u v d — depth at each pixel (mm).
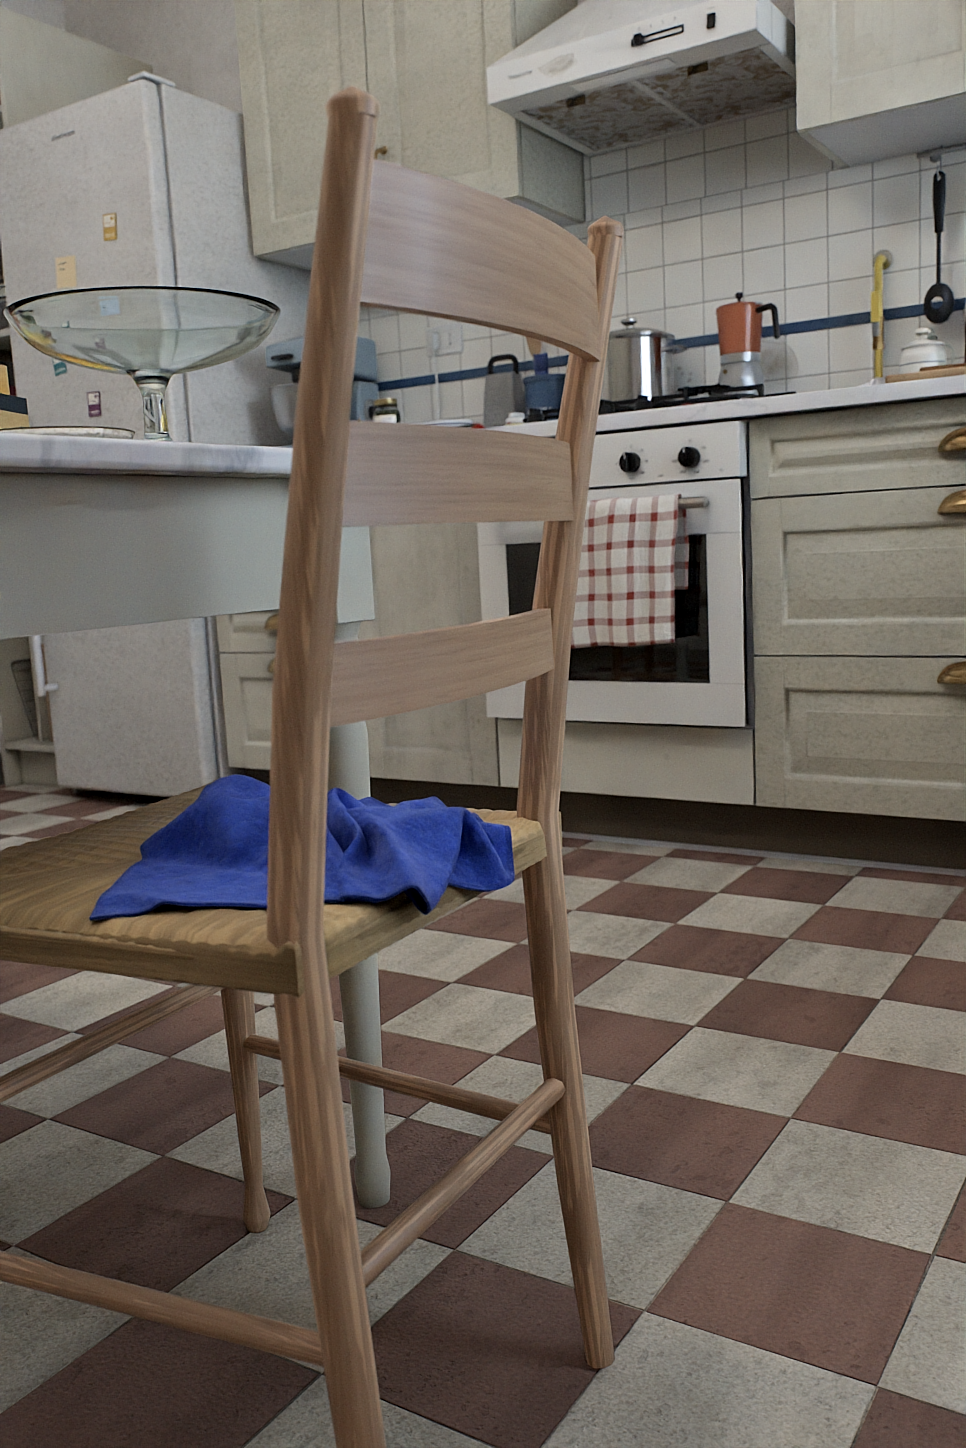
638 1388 966
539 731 922
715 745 2454
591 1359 993
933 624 2192
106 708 3321
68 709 3408
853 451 2221
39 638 3356
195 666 3123
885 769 2283
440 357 3325
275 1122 1450
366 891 747
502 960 1968
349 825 803
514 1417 942
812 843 2440
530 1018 1724
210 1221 1242
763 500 2324
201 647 3136
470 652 764
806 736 2352
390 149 2936
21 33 3331
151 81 2948
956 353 2628
